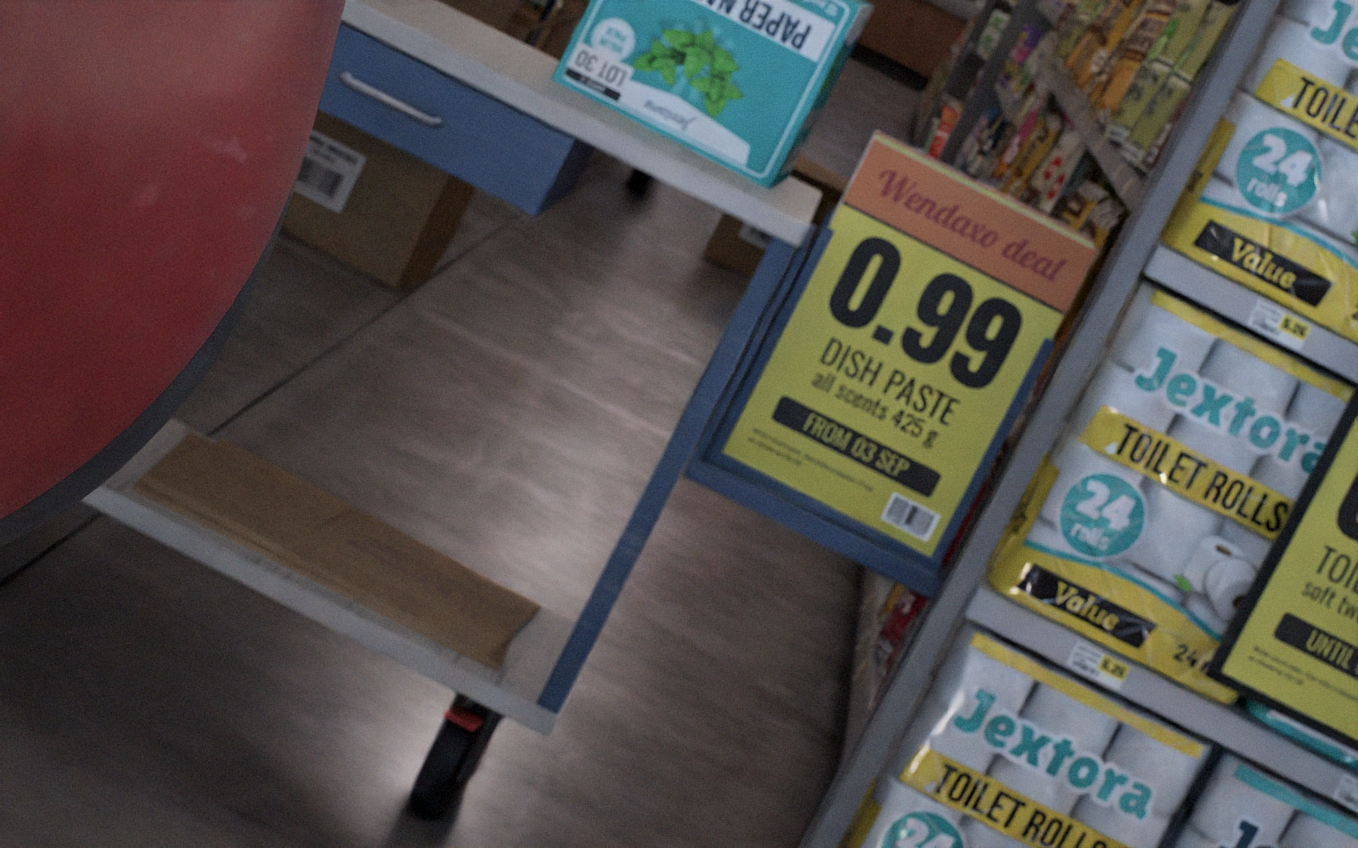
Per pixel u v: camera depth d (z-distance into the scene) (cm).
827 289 418.5
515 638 444.5
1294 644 397.0
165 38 44.3
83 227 42.8
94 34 42.3
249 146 47.0
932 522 421.6
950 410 419.6
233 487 441.9
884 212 416.8
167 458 443.1
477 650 423.8
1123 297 394.9
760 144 426.3
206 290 47.3
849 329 419.0
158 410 48.6
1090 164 743.7
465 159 409.9
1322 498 394.5
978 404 419.3
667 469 414.1
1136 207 437.3
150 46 43.9
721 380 412.2
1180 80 595.0
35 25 40.6
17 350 42.6
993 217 416.0
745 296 410.6
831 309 418.8
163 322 46.5
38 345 43.1
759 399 420.9
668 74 426.5
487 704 419.4
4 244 40.8
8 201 40.6
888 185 416.3
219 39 45.7
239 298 49.0
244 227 47.7
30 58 40.5
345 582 424.9
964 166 1169.3
